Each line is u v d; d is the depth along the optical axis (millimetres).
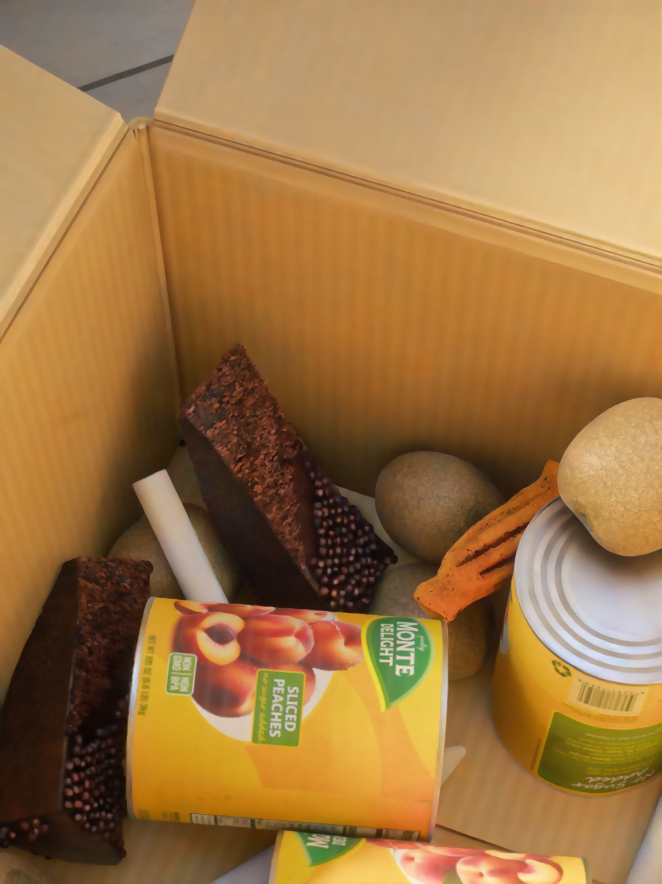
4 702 585
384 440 640
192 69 536
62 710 559
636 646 533
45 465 552
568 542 554
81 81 811
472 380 586
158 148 544
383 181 524
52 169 514
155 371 634
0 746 570
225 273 588
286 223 552
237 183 544
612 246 510
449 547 603
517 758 614
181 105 535
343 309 580
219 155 537
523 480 627
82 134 523
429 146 521
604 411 573
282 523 591
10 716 574
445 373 589
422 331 574
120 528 653
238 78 534
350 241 548
